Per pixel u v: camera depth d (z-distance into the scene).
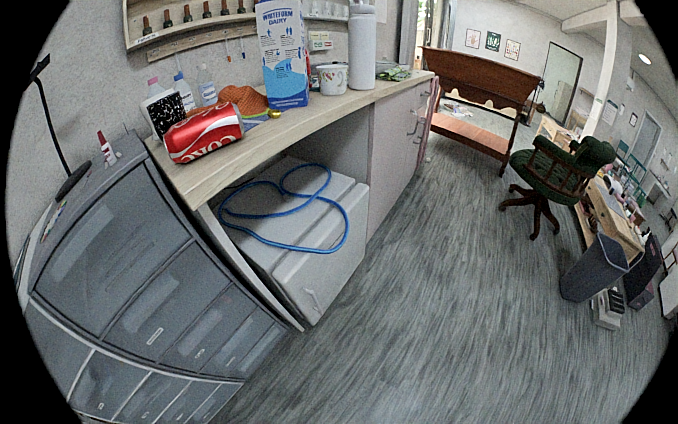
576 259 0.931
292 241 0.547
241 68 0.570
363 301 0.913
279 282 0.470
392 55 1.474
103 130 0.249
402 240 1.177
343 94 0.466
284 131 0.299
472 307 0.846
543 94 4.565
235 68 0.551
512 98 1.278
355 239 0.808
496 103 1.412
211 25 0.382
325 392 0.601
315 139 0.785
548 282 0.862
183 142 0.209
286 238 0.553
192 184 0.203
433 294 0.921
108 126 0.260
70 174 0.147
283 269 0.486
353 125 0.650
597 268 0.523
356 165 0.753
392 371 0.666
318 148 0.808
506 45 2.807
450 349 0.710
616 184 0.793
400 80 0.623
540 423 0.280
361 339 0.778
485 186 1.563
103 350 0.112
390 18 1.196
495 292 0.887
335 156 0.784
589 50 1.449
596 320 0.548
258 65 0.621
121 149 0.217
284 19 0.261
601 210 0.801
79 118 0.161
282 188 0.697
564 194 0.807
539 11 1.756
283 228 0.580
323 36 0.798
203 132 0.223
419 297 0.915
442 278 0.983
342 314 0.865
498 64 1.139
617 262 0.480
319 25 0.748
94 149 0.239
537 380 0.474
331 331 0.805
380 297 0.926
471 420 0.439
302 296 0.575
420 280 0.984
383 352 0.731
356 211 0.702
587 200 1.252
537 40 2.268
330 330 0.808
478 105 3.745
